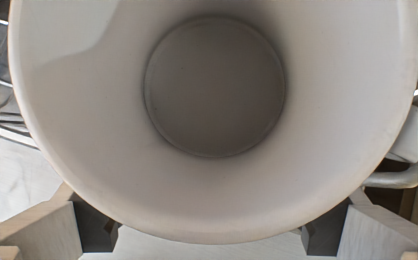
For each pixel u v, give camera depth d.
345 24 0.086
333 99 0.091
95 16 0.093
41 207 0.080
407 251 0.070
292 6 0.109
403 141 0.094
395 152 0.096
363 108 0.075
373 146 0.068
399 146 0.094
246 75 0.180
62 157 0.070
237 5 0.139
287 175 0.083
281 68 0.175
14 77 0.070
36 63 0.072
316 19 0.100
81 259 0.189
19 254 0.066
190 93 0.181
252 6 0.133
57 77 0.078
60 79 0.079
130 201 0.071
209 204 0.078
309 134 0.094
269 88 0.180
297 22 0.113
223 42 0.180
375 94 0.073
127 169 0.083
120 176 0.078
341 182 0.068
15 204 0.199
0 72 0.216
